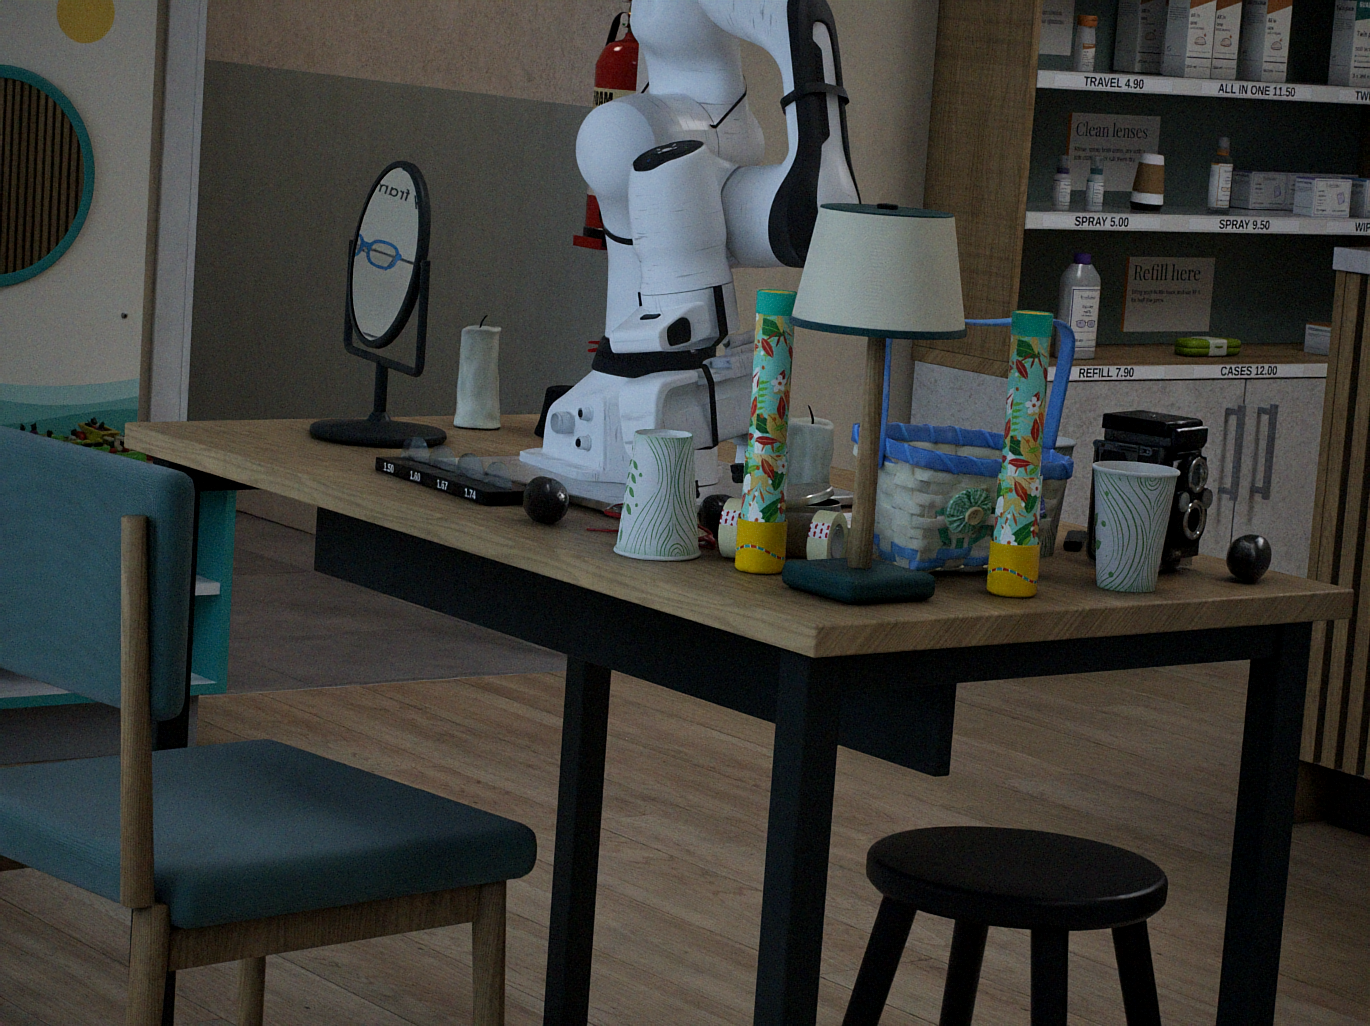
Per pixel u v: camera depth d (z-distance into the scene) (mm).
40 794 3410
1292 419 7193
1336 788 5814
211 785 3496
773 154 6703
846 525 3278
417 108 7609
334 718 6098
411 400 7667
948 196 6877
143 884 3149
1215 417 7062
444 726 6096
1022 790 5920
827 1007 4588
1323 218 7216
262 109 8117
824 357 6855
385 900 3351
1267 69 7131
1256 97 7048
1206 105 7325
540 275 7269
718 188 3364
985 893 3380
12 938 4637
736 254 3401
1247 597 3300
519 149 7313
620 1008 4517
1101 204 6910
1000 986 4741
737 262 3408
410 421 4114
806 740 3049
